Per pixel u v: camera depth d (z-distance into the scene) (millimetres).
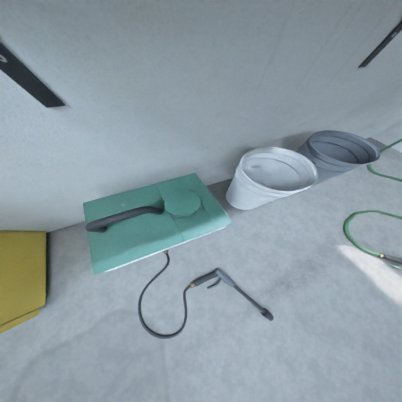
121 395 389
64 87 188
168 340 451
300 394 398
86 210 323
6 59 148
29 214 445
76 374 408
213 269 567
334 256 606
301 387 405
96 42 161
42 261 531
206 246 616
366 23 250
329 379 414
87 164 332
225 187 798
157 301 505
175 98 256
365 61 329
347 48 284
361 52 306
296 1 189
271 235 650
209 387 400
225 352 439
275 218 698
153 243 286
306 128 561
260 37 214
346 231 655
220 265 575
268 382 408
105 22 151
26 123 212
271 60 253
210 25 182
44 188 358
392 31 281
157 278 545
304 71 300
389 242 646
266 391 399
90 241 285
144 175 466
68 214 538
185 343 448
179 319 480
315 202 757
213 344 448
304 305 509
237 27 193
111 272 552
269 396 394
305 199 766
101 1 138
